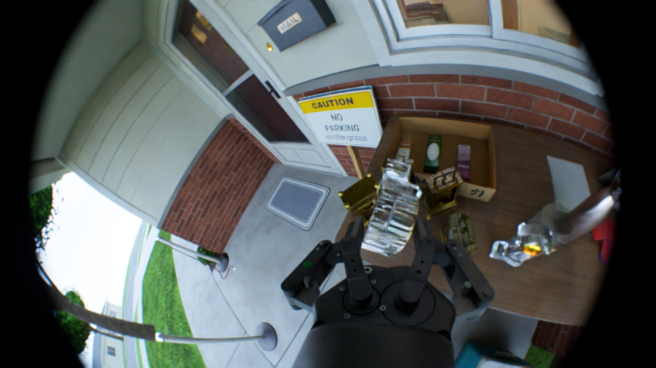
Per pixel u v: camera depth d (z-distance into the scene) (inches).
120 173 36.00
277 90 37.05
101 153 27.67
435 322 2.21
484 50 10.25
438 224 15.36
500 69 10.18
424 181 17.11
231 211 80.27
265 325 45.85
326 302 3.35
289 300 3.91
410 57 16.89
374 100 26.12
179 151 55.69
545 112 8.79
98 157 26.77
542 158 9.89
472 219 13.47
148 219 47.80
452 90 17.86
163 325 76.60
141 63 30.85
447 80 17.10
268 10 18.01
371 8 13.38
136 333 61.08
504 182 12.65
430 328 2.14
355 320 2.79
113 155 32.28
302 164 75.27
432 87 19.54
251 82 38.22
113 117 28.81
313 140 51.67
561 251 5.26
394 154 22.52
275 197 78.15
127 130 35.29
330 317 2.96
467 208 14.27
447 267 4.04
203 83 46.48
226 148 72.14
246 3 17.12
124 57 23.39
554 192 7.78
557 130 8.36
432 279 13.02
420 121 20.57
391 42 17.88
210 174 68.58
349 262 4.18
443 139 19.47
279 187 80.55
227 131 70.49
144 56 30.41
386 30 16.52
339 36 19.76
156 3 13.74
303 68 28.64
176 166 55.79
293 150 67.21
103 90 21.43
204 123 61.47
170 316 77.26
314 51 24.11
